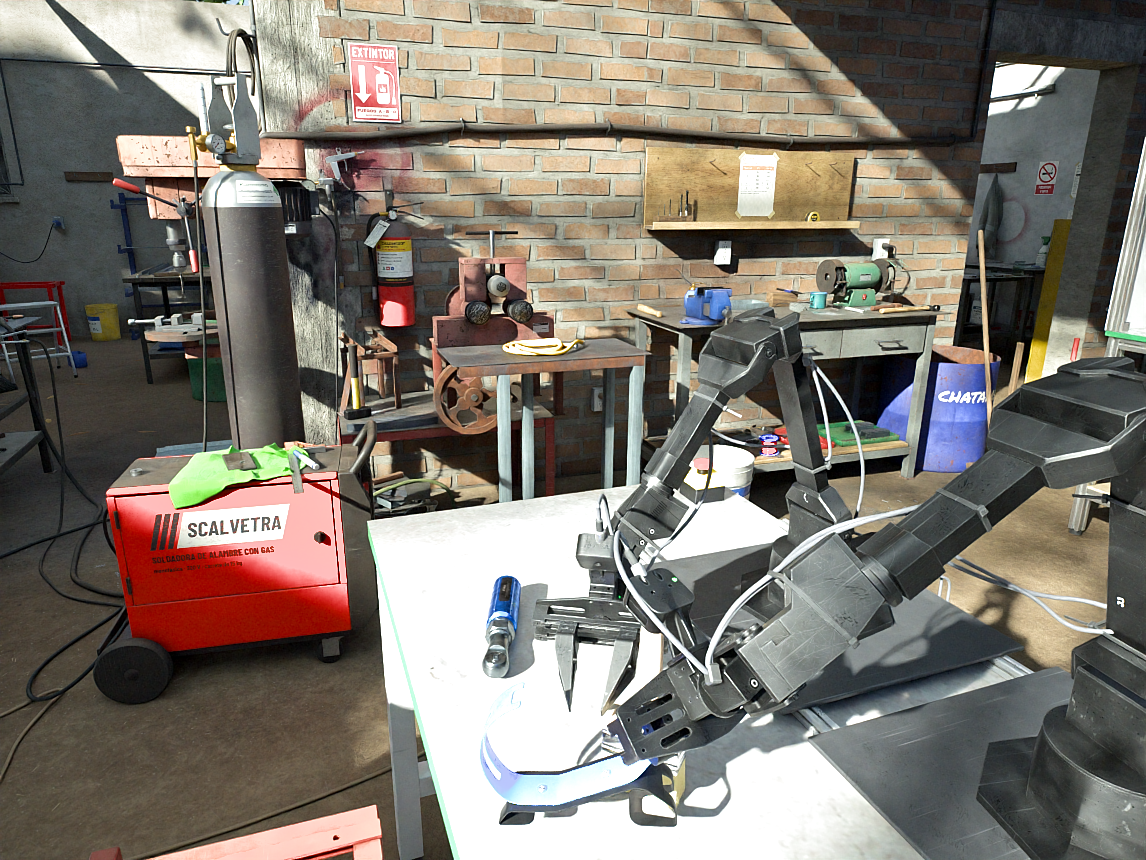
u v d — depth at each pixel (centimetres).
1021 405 58.7
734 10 350.9
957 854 65.7
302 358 331.5
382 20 305.4
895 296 426.4
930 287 432.4
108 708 209.6
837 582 52.9
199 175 258.4
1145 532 58.6
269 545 211.8
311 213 280.8
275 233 226.9
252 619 216.9
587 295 366.7
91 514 341.2
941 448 395.1
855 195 399.6
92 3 735.6
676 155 358.2
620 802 74.7
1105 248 468.2
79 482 380.5
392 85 312.8
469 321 303.3
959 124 408.9
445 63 317.3
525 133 335.7
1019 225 728.1
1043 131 696.2
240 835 167.5
